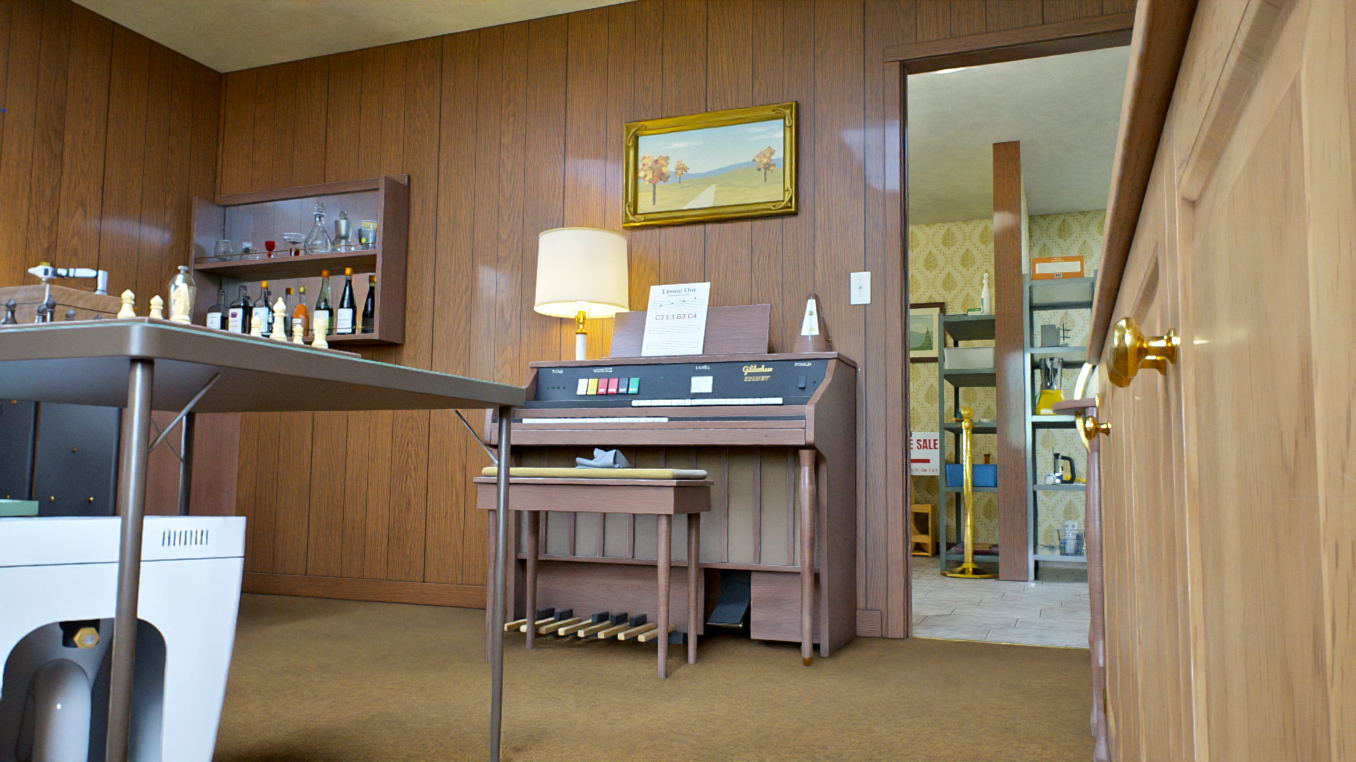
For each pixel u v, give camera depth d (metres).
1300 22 0.273
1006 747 2.031
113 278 4.198
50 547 1.302
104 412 2.993
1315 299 0.247
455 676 2.663
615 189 3.931
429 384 1.592
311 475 4.354
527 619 3.090
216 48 4.485
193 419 2.153
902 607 3.373
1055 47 3.415
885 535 3.429
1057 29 3.356
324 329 1.492
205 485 3.231
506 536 1.846
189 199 4.570
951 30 3.501
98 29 4.161
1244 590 0.352
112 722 1.093
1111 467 1.352
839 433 3.224
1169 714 0.643
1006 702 2.440
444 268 4.195
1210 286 0.417
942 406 5.922
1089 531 1.896
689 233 3.798
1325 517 0.243
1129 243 0.896
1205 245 0.429
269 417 4.468
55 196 3.966
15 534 1.279
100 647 1.630
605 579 3.362
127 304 1.233
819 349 3.332
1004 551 5.384
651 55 3.926
